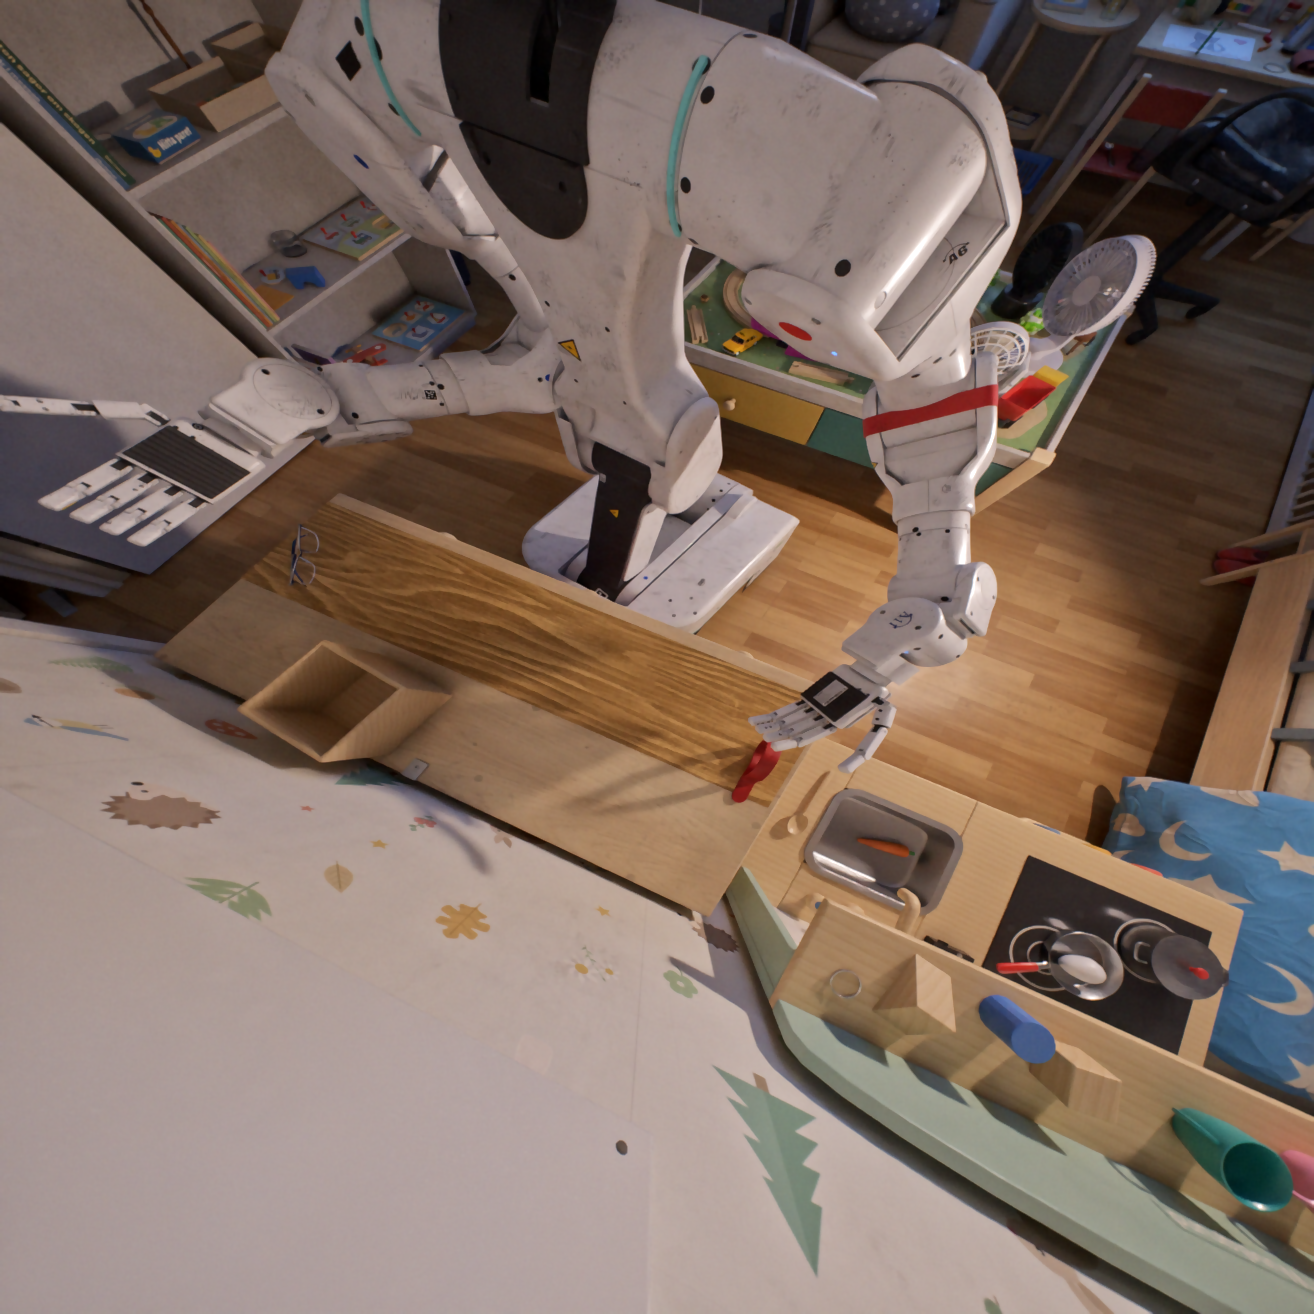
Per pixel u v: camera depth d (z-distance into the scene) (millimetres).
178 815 350
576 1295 163
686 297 1190
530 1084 239
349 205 1382
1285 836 889
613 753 628
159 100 947
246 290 1135
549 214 322
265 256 1302
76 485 413
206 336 1175
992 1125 356
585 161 277
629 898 556
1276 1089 782
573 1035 298
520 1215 180
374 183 395
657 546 1184
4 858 240
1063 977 666
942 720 1301
